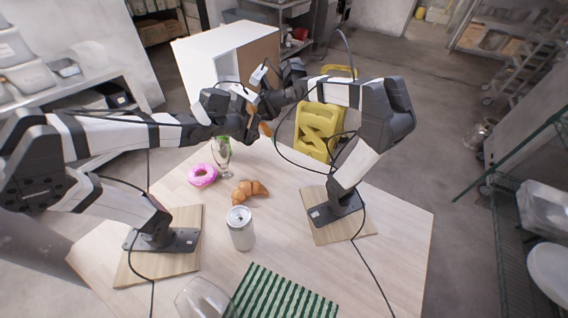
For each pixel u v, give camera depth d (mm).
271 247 625
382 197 768
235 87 576
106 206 401
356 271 593
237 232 512
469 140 2231
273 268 586
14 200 275
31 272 1263
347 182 562
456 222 1652
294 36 3626
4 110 1107
